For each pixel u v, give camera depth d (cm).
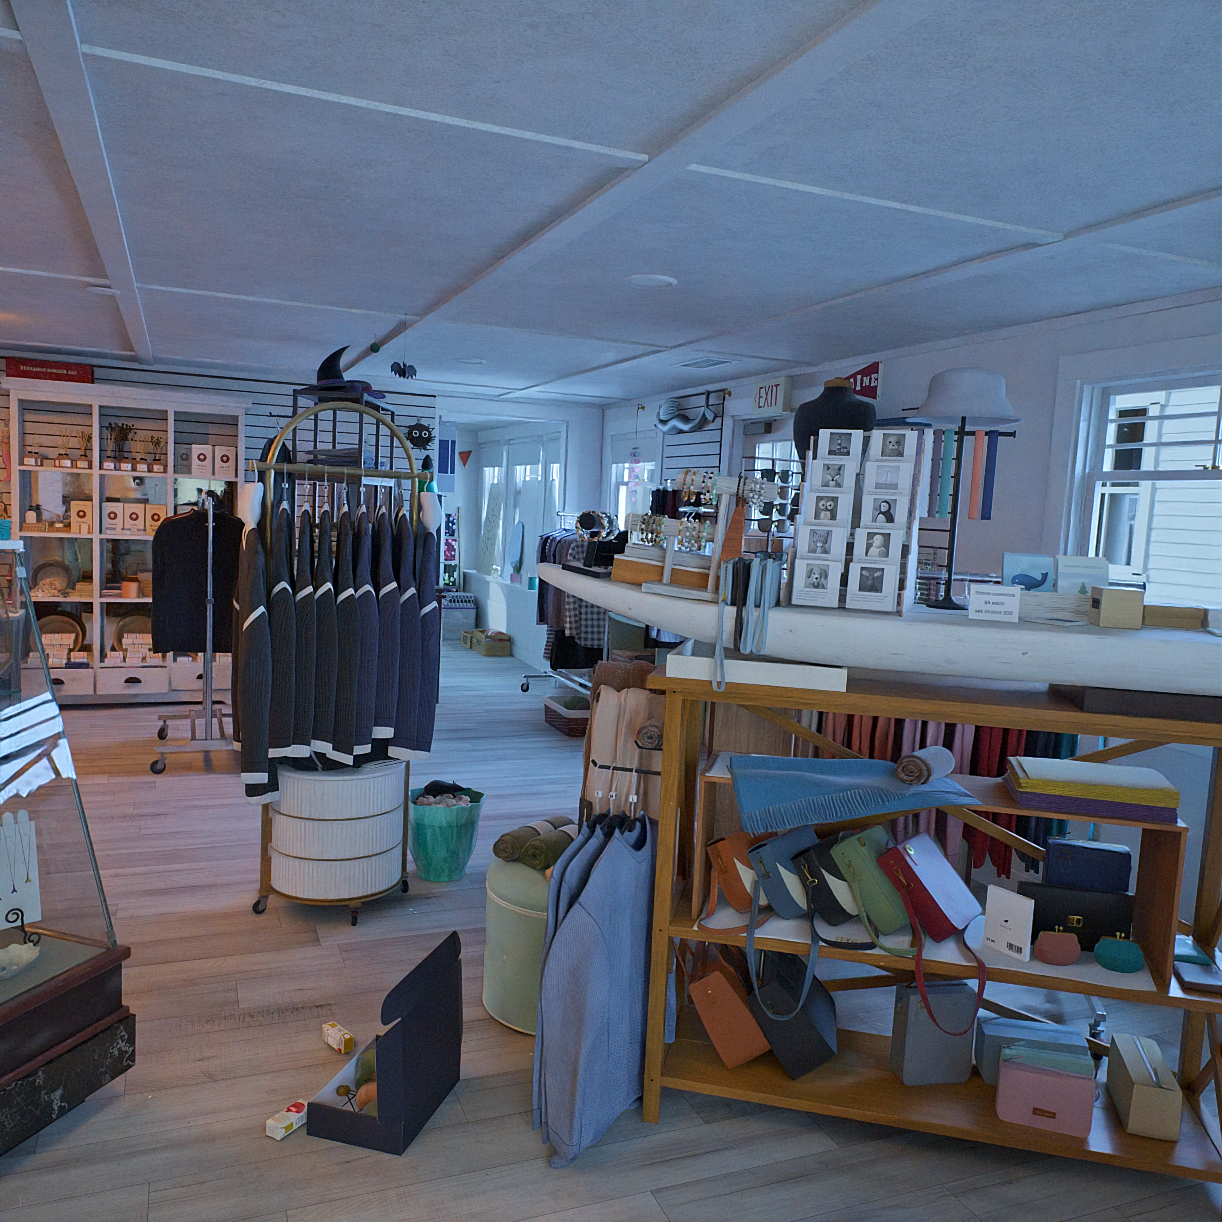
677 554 251.8
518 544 1009.1
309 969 319.6
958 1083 251.0
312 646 331.0
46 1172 221.1
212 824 451.7
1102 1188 233.4
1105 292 345.5
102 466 684.8
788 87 188.1
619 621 700.7
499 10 167.9
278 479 530.9
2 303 480.2
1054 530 391.0
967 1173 236.0
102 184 272.4
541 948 280.6
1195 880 338.5
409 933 349.2
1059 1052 242.6
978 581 307.2
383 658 345.6
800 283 353.5
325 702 335.8
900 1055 248.9
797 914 247.3
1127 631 219.0
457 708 726.3
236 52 189.5
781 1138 245.4
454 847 392.8
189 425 701.5
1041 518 399.2
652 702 262.8
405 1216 212.6
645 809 267.6
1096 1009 289.1
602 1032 230.3
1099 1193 231.6
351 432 743.6
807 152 226.0
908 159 227.4
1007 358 416.2
